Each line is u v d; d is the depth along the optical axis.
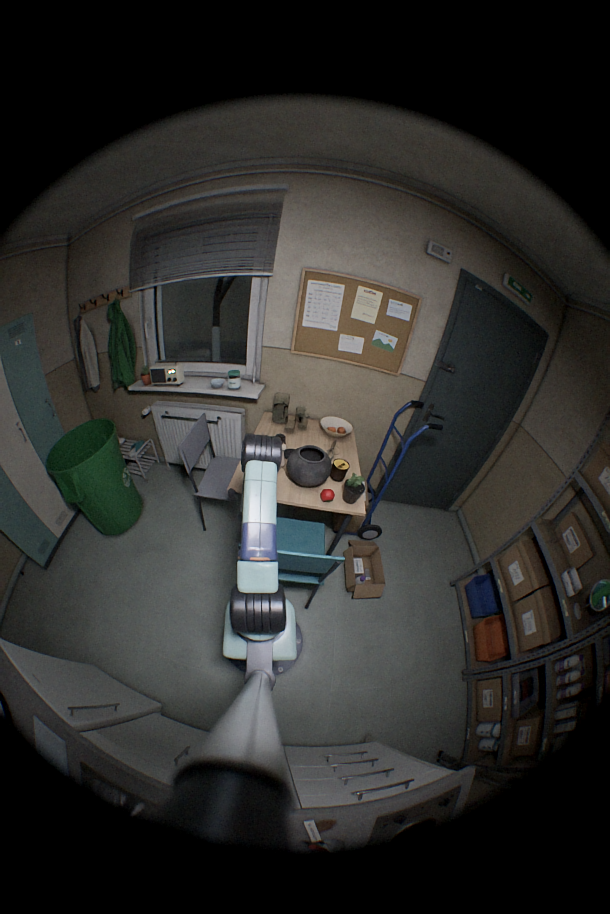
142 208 0.428
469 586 1.268
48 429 0.919
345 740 0.599
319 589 1.393
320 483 1.004
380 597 1.374
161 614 1.065
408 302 0.934
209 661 0.924
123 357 1.173
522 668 0.435
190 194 0.449
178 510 1.690
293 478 1.001
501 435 1.383
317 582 1.001
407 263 0.769
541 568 0.734
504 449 1.477
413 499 2.049
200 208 0.556
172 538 1.494
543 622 0.492
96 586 1.033
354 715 0.739
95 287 0.810
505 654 0.729
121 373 1.222
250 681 0.272
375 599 1.362
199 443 1.290
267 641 0.512
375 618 1.254
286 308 1.077
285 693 0.846
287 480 1.088
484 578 1.288
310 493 1.045
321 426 1.518
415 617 1.253
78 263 0.575
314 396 1.469
